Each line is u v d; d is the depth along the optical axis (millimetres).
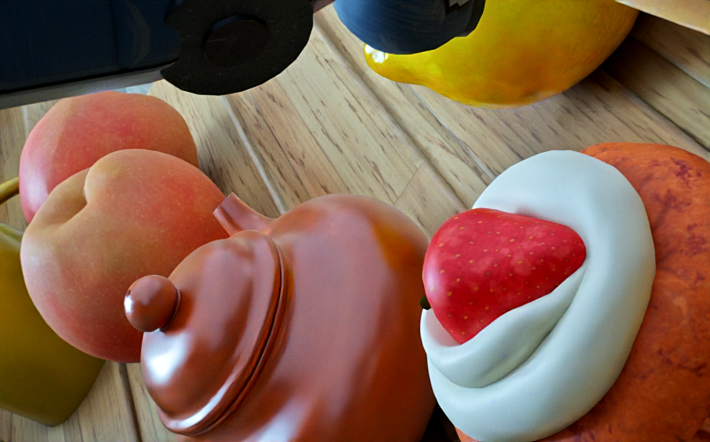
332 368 322
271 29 122
